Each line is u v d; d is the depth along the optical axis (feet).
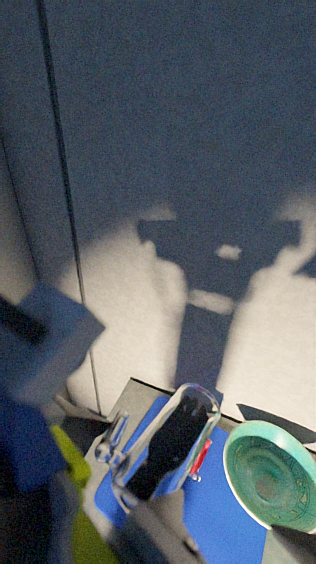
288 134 0.860
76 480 0.354
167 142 1.026
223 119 0.911
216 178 1.022
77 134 1.162
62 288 1.810
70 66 1.023
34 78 1.107
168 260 1.322
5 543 0.265
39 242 1.652
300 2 0.701
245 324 1.337
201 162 1.014
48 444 0.319
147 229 1.275
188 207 1.131
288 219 0.995
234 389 1.636
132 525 0.373
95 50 0.959
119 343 1.880
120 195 1.236
